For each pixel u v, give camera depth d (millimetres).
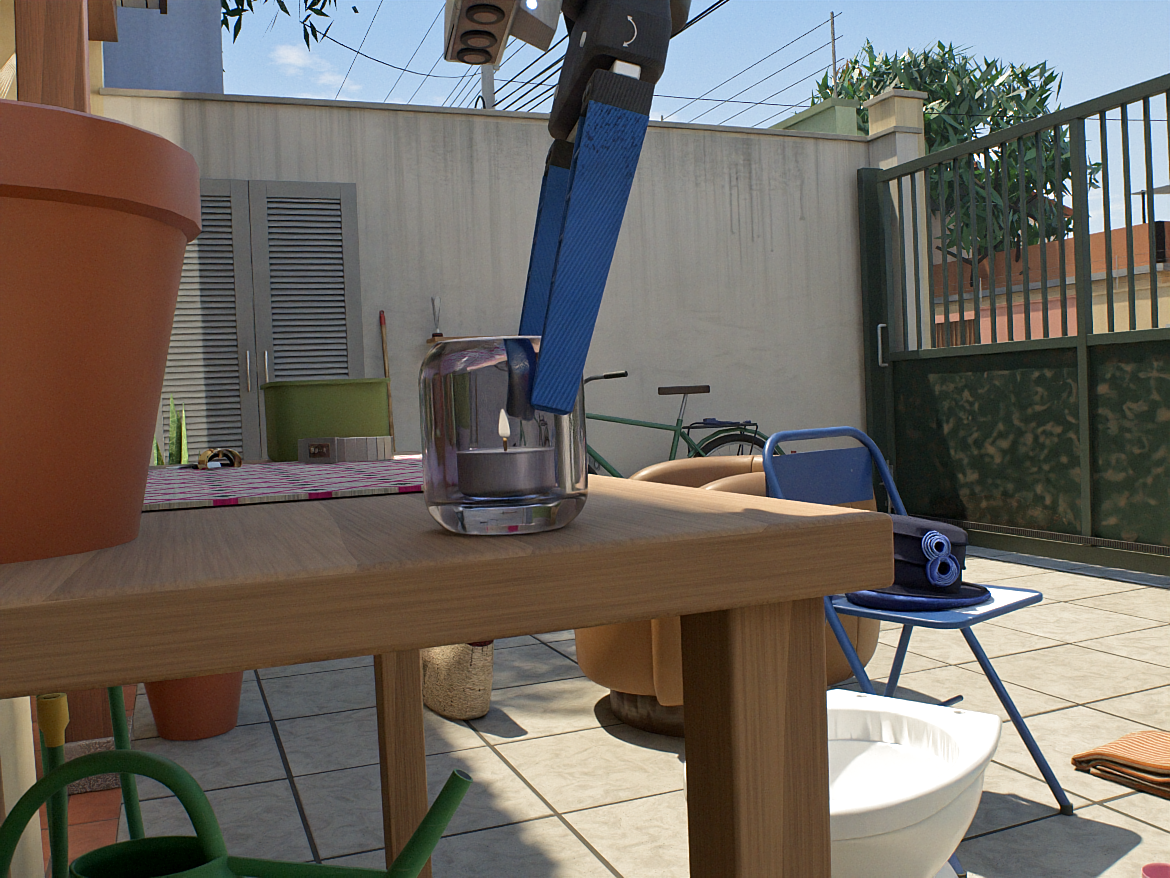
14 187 334
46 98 2342
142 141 374
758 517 406
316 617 320
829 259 5849
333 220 4379
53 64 2346
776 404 5731
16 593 294
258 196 4260
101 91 4411
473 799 2269
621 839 2031
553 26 401
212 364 4217
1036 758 2067
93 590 298
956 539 1942
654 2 377
